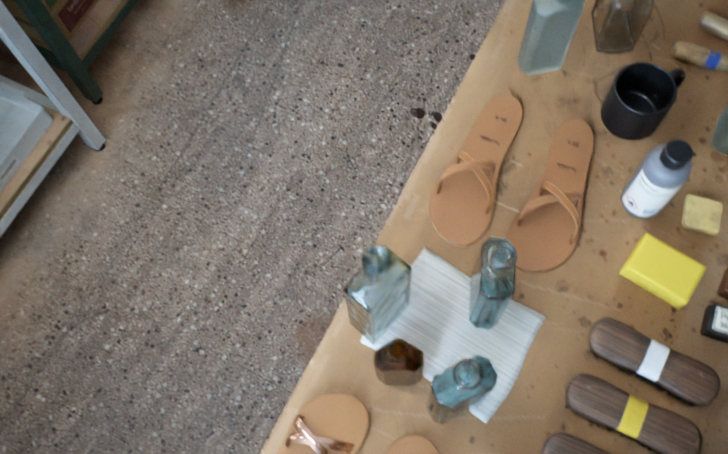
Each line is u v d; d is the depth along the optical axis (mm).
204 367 1883
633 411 888
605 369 951
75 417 1848
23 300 1972
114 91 2214
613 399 895
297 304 1937
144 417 1841
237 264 1987
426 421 935
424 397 947
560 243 1011
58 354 1912
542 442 920
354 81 2194
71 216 2061
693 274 964
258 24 2287
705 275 993
